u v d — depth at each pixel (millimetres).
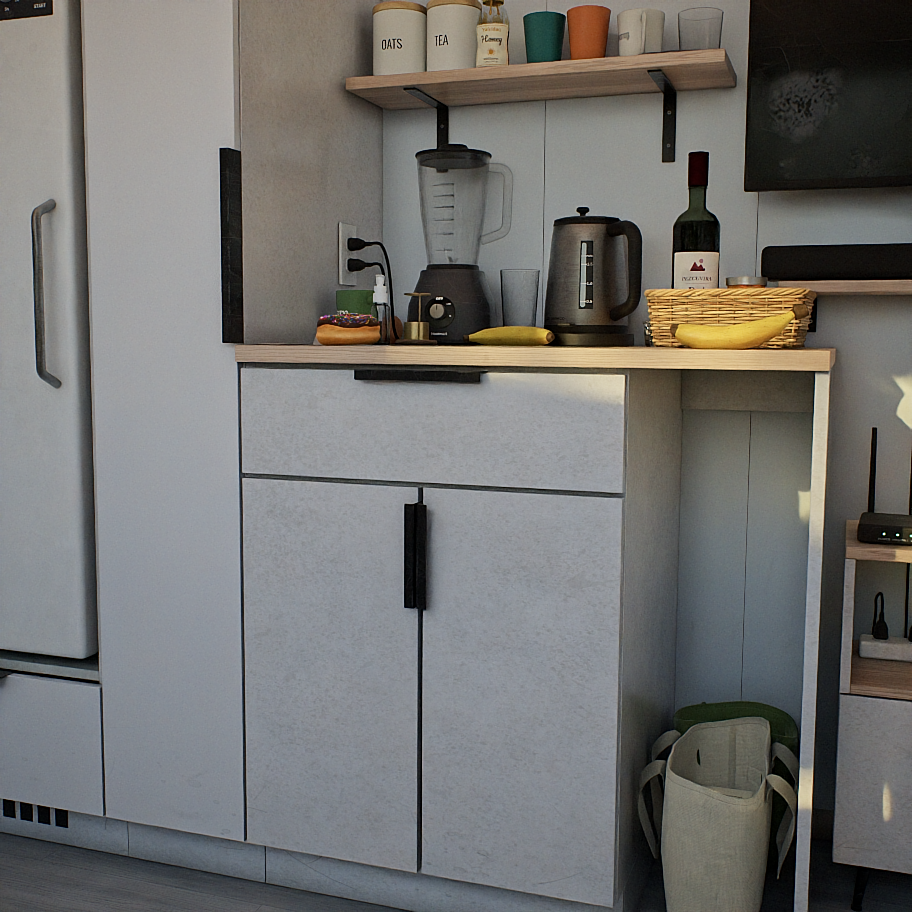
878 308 1965
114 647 1882
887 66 1785
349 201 2109
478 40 2016
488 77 1956
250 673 1796
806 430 2026
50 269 1842
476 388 1620
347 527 1712
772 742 1921
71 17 1803
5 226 1864
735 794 1819
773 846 1940
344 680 1740
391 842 1739
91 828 2017
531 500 1608
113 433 1841
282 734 1787
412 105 2182
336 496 1714
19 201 1850
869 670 1816
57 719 1937
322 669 1751
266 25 1789
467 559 1651
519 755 1653
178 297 1774
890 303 1958
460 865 1703
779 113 1846
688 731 1878
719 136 2028
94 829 2015
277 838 1809
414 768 1713
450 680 1679
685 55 1840
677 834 1636
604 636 1591
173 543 1822
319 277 2003
